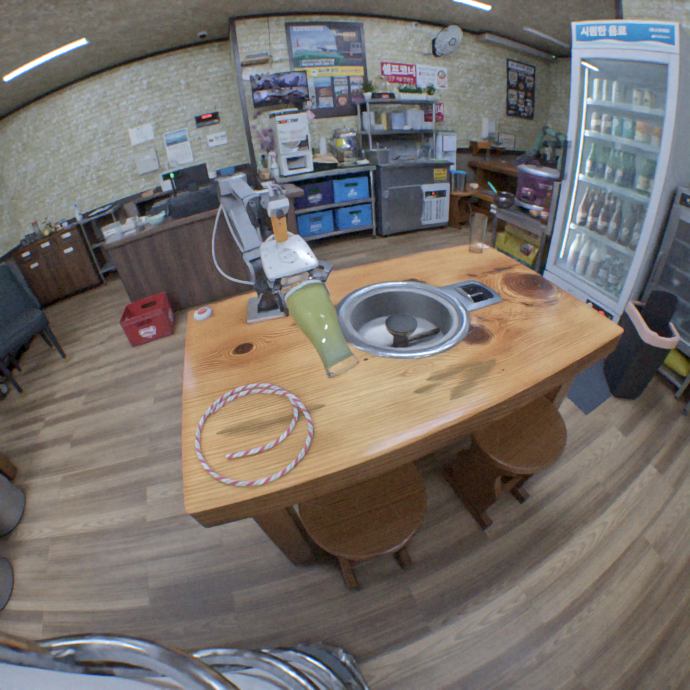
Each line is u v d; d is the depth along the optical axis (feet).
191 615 2.608
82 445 4.628
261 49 7.536
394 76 9.303
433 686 1.907
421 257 3.783
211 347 2.693
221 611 2.681
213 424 2.005
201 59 8.491
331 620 2.612
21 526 3.172
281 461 1.756
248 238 2.813
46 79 5.615
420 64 9.217
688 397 3.954
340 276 3.525
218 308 3.230
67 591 2.549
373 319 3.348
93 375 6.255
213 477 1.682
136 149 9.620
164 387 5.774
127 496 3.871
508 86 10.460
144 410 5.301
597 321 2.487
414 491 2.418
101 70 7.163
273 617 2.651
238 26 6.805
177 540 3.381
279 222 1.911
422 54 8.971
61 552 2.989
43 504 3.576
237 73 7.759
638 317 3.737
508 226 7.604
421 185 9.966
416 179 9.909
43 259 9.046
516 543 3.002
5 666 0.184
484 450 2.636
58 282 9.797
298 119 7.868
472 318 2.691
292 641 2.430
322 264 2.046
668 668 1.083
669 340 3.297
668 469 3.083
